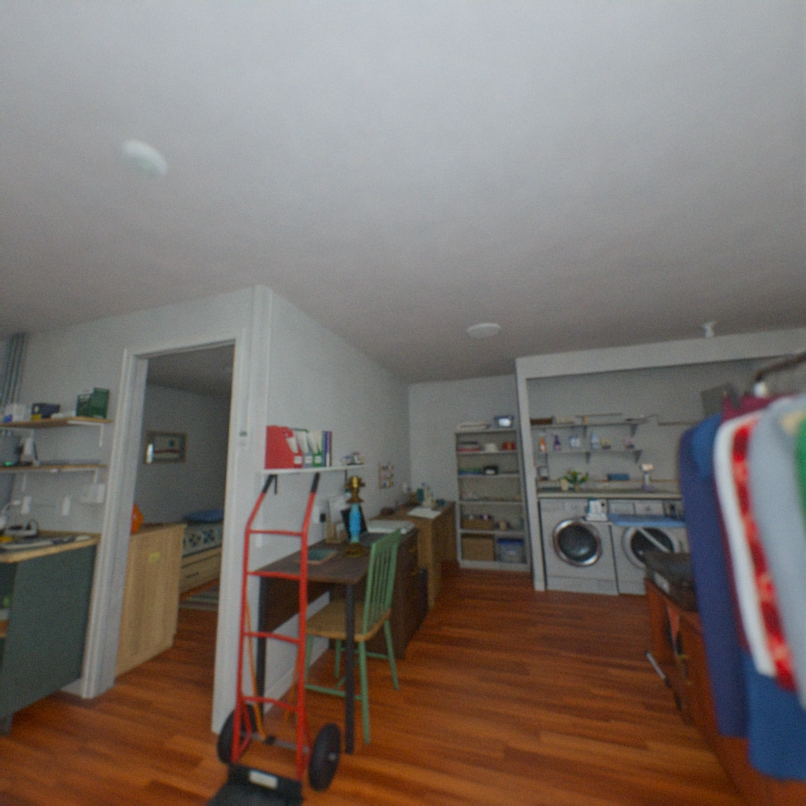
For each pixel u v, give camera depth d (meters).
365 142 1.146
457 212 1.486
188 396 4.978
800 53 0.922
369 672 2.102
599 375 4.175
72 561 1.979
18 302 2.184
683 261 1.916
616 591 3.166
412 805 1.289
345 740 1.531
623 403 4.049
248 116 1.050
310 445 2.110
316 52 0.890
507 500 4.090
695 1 0.809
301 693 1.379
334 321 2.615
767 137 1.168
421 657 2.246
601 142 1.170
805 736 0.880
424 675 2.059
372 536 2.392
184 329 2.186
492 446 4.174
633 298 2.360
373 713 1.762
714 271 2.032
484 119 1.079
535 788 1.342
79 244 1.632
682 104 1.049
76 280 1.945
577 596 3.143
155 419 4.486
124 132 1.090
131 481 2.224
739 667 0.985
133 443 2.254
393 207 1.446
